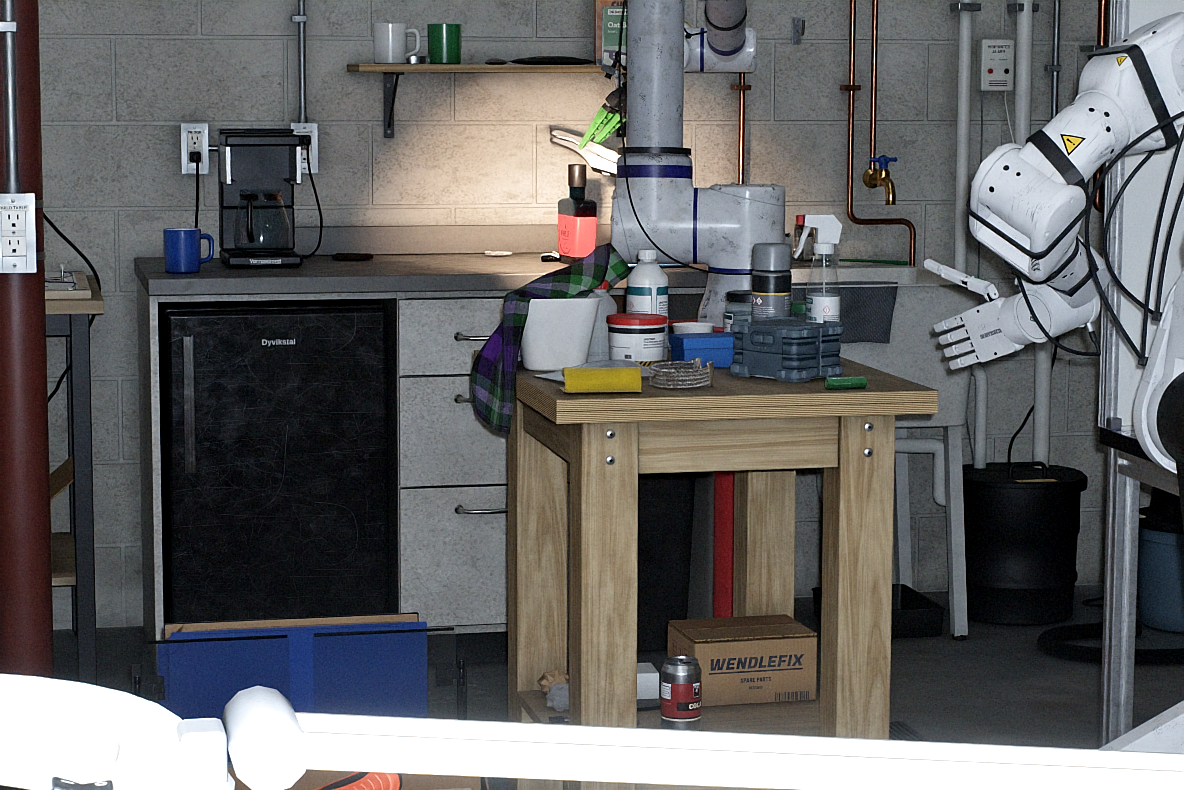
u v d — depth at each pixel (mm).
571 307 4113
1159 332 3212
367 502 5675
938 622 6102
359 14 6125
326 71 6123
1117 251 3829
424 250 6210
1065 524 6218
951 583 6060
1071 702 5476
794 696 4329
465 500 5695
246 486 5611
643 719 4209
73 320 5410
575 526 3902
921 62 6452
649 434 3875
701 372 3900
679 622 4408
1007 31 6493
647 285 4254
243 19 6065
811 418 3929
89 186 6034
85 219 6041
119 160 6042
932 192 6502
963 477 6250
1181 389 3147
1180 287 3190
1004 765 627
